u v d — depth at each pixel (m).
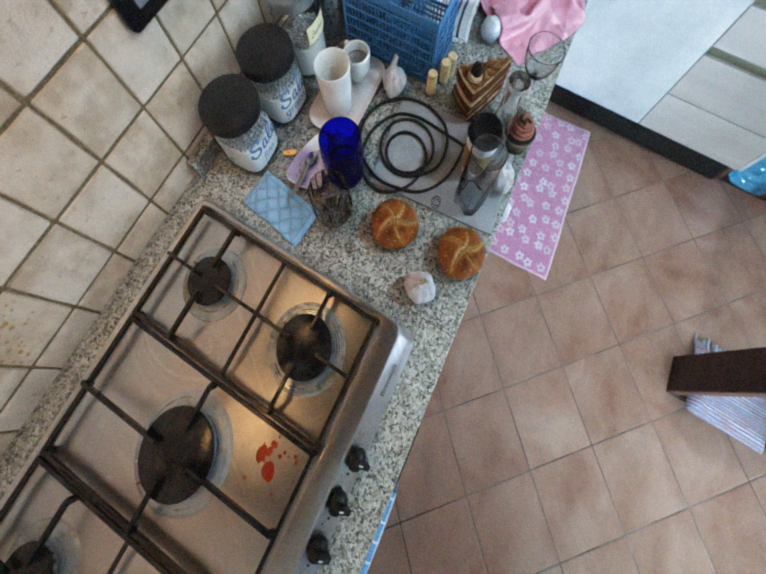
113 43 0.434
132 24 0.436
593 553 1.215
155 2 0.451
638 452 1.302
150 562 0.436
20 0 0.343
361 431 0.494
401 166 0.642
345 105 0.648
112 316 0.572
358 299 0.537
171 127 0.559
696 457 1.296
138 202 0.559
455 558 1.215
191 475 0.449
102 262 0.542
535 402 1.354
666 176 1.623
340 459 0.476
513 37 0.725
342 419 0.490
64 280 0.497
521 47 0.718
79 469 0.484
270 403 0.473
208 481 0.453
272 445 0.490
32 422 0.528
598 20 1.299
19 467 0.511
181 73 0.538
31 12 0.354
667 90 1.359
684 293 1.469
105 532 0.463
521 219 1.563
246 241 0.576
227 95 0.546
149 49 0.478
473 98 0.606
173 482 0.459
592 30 1.336
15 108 0.373
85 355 0.555
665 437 1.316
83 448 0.491
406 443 0.516
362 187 0.634
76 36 0.397
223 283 0.534
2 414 0.493
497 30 0.692
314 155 0.646
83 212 0.484
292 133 0.668
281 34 0.580
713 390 1.164
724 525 1.235
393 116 0.669
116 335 0.515
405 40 0.641
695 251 1.520
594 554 1.215
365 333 0.533
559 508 1.254
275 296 0.550
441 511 1.254
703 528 1.233
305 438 0.475
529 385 1.372
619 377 1.377
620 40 1.312
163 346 0.530
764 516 1.242
